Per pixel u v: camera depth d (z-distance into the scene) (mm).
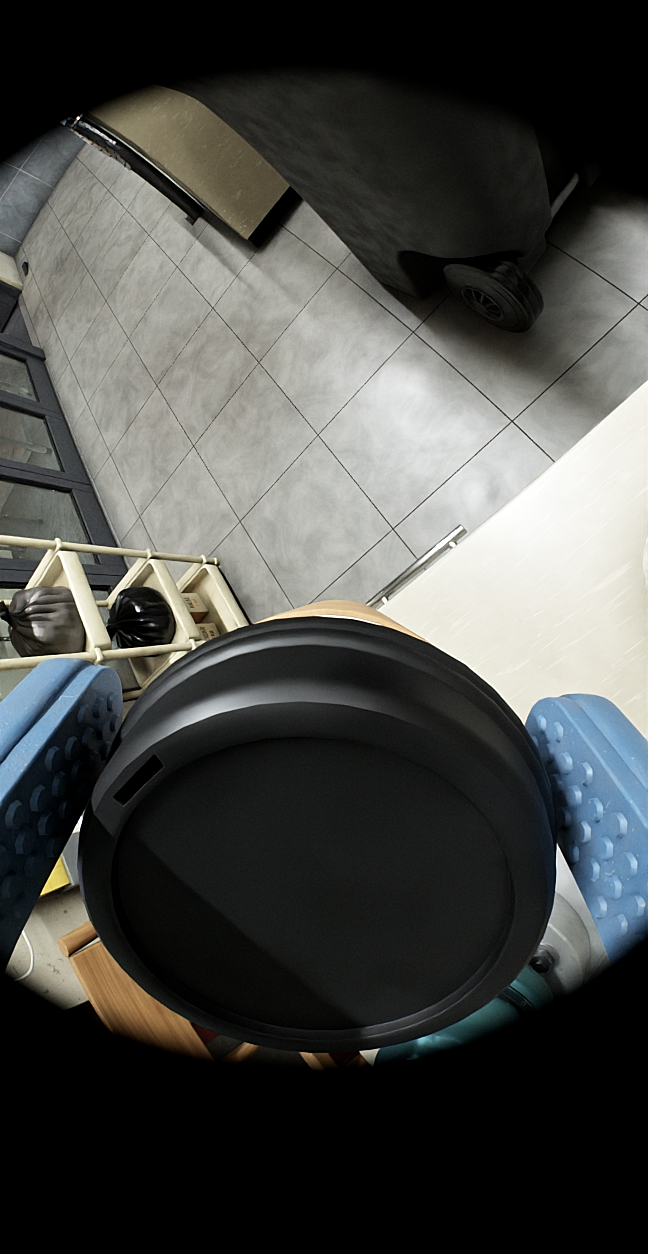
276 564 1416
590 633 322
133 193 2129
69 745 53
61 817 51
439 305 1167
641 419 309
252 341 1542
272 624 58
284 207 1488
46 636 957
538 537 348
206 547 1597
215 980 51
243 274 1596
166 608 1274
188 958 51
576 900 297
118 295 2079
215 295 1673
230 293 1626
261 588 1444
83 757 58
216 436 1607
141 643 1215
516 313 923
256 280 1556
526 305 882
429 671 52
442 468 1139
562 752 60
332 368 1347
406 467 1194
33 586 1128
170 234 1887
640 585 305
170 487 1730
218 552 1562
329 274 1377
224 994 51
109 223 2231
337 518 1302
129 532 1859
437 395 1158
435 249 829
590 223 950
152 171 1538
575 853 52
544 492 347
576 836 52
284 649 53
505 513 363
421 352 1189
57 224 2659
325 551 1318
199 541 1619
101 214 2303
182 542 1670
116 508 1925
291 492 1402
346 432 1305
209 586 1527
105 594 1929
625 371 911
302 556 1362
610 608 316
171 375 1780
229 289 1631
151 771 75
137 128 1016
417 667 52
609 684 312
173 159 1140
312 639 54
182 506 1684
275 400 1464
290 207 1494
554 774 61
